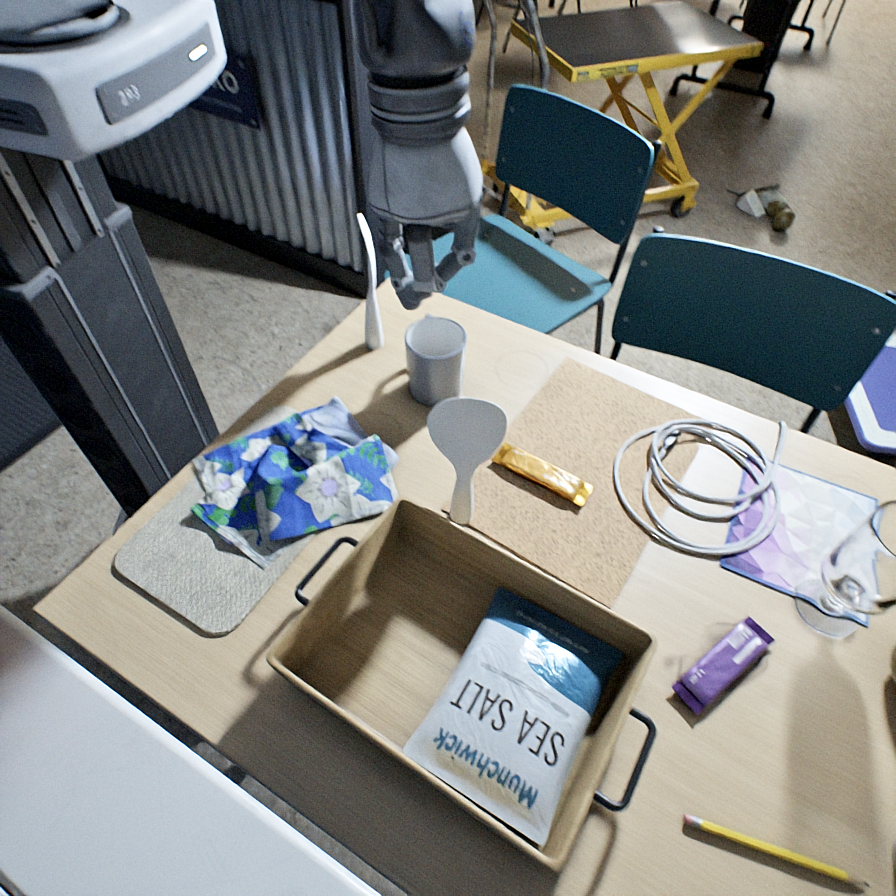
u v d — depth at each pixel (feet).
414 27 1.018
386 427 2.716
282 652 1.893
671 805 1.814
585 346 6.667
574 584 2.246
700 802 1.820
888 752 1.913
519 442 2.663
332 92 5.521
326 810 1.794
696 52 6.487
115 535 2.356
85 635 2.110
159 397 3.432
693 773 1.868
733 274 3.402
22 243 2.420
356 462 2.475
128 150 7.660
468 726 1.812
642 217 8.300
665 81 11.166
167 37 1.987
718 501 2.494
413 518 2.242
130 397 3.210
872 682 2.047
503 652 1.945
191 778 0.871
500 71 11.347
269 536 2.291
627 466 2.589
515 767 1.747
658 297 3.645
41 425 5.823
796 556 2.332
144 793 0.858
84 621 2.141
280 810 3.896
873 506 2.480
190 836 0.827
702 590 2.247
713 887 1.691
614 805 1.657
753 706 1.994
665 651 2.103
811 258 7.757
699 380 6.365
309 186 6.459
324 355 2.999
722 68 6.885
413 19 1.011
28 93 1.735
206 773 0.876
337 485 2.422
